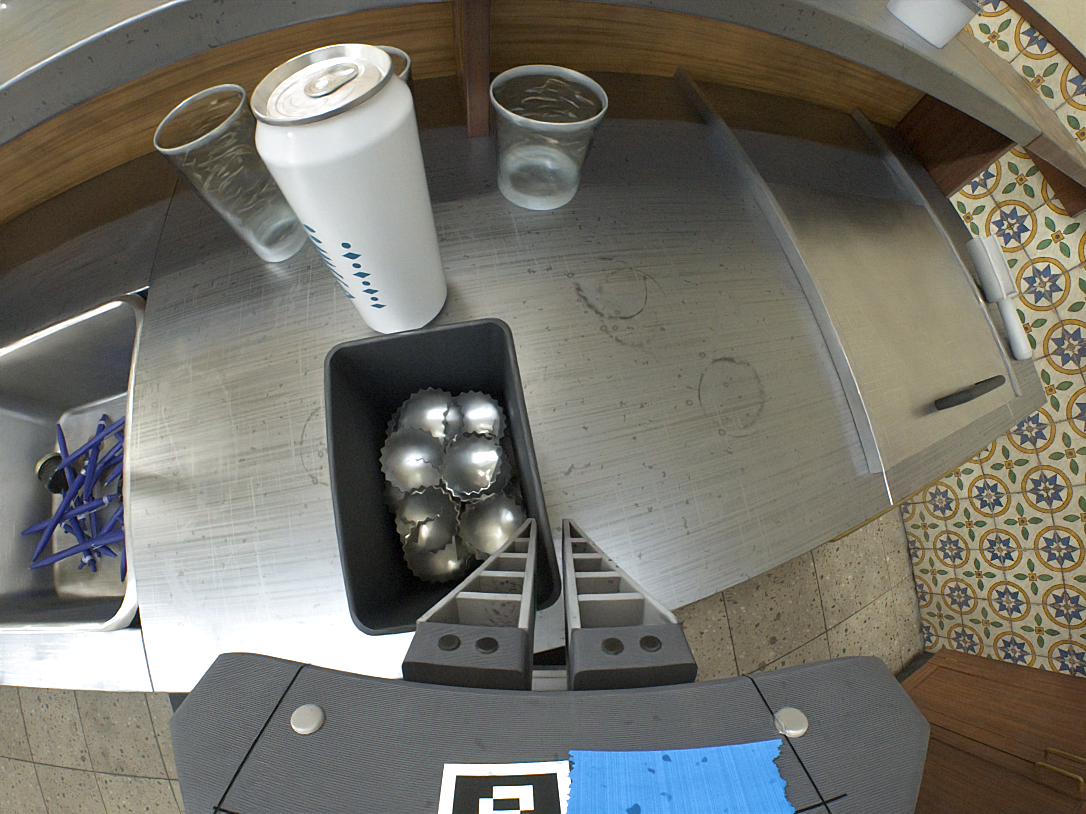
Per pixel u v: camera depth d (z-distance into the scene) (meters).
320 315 0.251
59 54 0.089
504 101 0.333
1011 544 0.787
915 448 0.270
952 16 0.189
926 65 0.206
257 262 0.256
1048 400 0.662
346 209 0.134
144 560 0.187
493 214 0.289
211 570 0.195
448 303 0.263
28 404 0.275
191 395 0.223
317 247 0.163
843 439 0.274
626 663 0.066
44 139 0.195
